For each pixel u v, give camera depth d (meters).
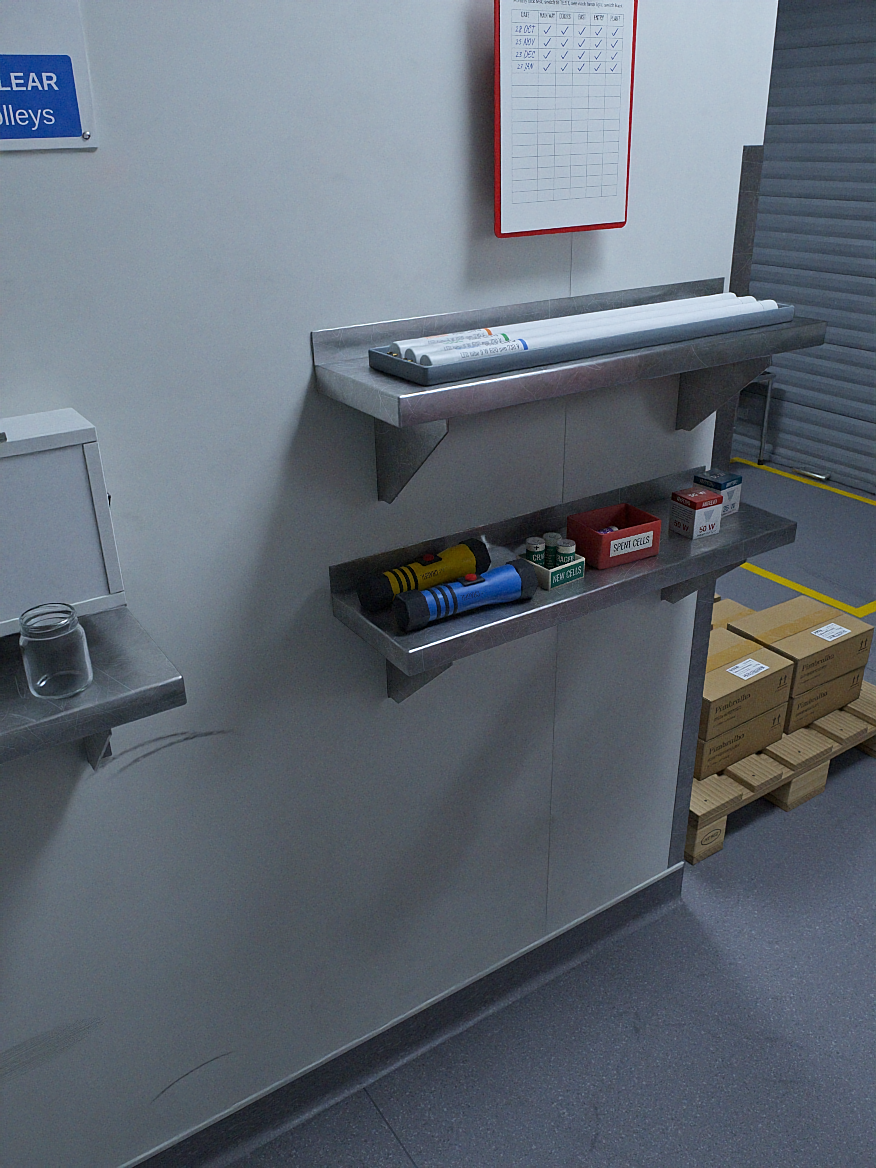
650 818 1.920
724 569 1.546
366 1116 1.632
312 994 1.557
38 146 0.920
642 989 1.864
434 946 1.686
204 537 1.167
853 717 2.487
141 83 0.953
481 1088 1.677
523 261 1.282
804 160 4.255
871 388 4.236
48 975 1.263
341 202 1.113
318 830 1.438
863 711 2.472
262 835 1.381
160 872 1.305
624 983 1.878
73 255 0.975
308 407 1.183
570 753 1.705
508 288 1.284
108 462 1.070
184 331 1.065
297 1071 1.600
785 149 4.315
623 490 1.539
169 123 0.981
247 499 1.181
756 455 4.829
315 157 1.077
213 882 1.362
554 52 1.157
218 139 1.013
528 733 1.624
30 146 0.917
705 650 1.818
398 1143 1.587
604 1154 1.561
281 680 1.304
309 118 1.058
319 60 1.041
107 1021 1.344
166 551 1.146
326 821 1.440
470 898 1.694
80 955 1.280
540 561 1.316
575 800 1.762
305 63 1.034
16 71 0.888
